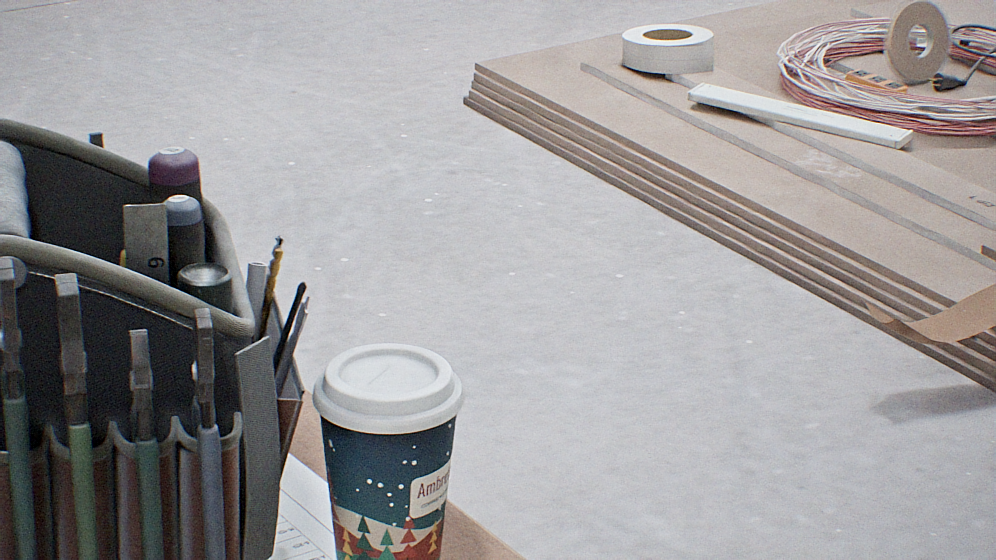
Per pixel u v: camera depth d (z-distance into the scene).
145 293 1.487
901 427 3.666
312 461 1.821
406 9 5.331
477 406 3.671
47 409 1.507
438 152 4.585
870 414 3.700
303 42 5.109
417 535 1.599
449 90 4.887
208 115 4.708
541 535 3.338
